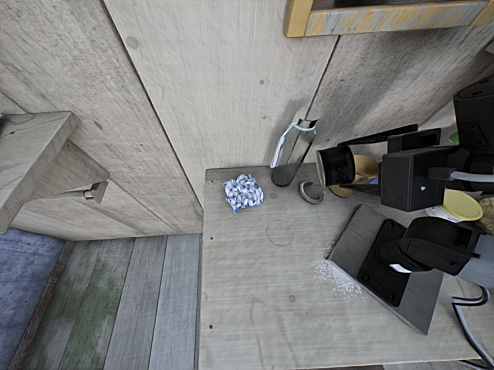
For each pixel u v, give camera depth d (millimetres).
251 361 300
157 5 219
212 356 305
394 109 381
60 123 314
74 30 235
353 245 383
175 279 1105
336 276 364
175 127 391
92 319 1008
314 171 513
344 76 311
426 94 352
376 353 299
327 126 414
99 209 768
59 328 991
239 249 401
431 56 290
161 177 567
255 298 349
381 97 353
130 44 253
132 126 380
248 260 388
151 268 1145
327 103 358
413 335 310
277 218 438
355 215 421
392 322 321
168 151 458
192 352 916
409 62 296
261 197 457
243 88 320
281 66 290
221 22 237
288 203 460
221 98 335
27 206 704
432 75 318
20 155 273
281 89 326
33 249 1004
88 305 1046
